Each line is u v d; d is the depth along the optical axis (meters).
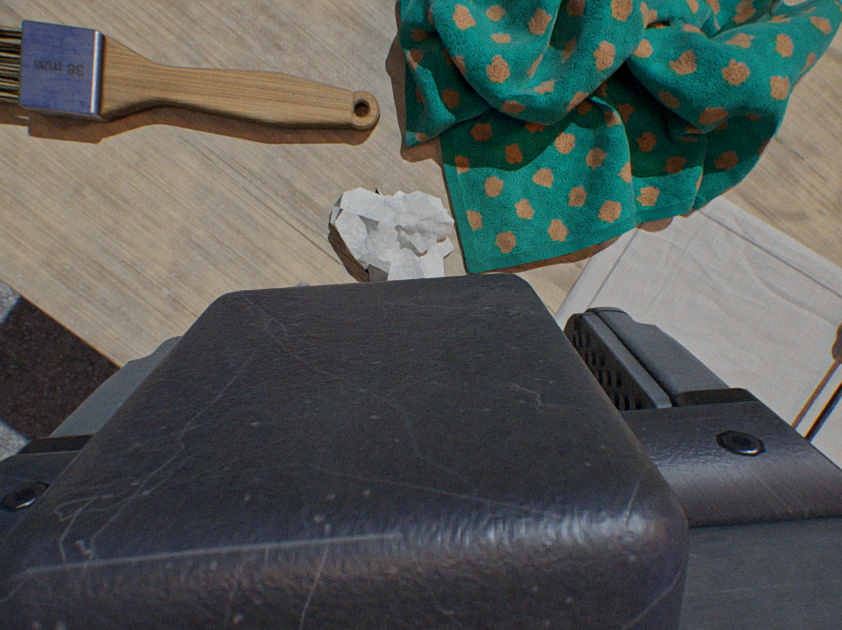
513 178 0.279
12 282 0.281
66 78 0.256
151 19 0.271
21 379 1.079
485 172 0.278
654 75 0.246
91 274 0.282
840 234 0.294
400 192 0.282
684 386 0.086
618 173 0.269
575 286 0.291
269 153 0.279
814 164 0.290
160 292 0.284
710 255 0.292
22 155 0.275
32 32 0.253
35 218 0.278
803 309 0.296
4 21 0.269
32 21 0.253
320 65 0.276
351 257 0.286
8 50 0.264
